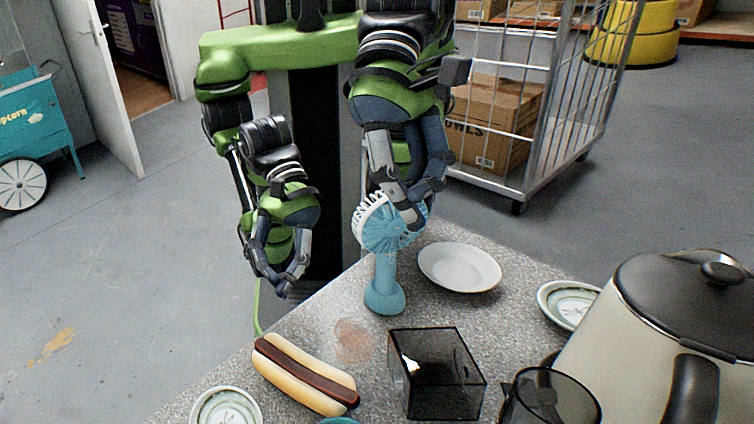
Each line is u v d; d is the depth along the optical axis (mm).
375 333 645
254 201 981
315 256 1502
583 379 446
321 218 1411
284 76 1192
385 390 574
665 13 2554
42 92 2701
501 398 536
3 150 2698
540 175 1869
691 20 2760
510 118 1780
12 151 2739
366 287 691
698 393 330
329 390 550
